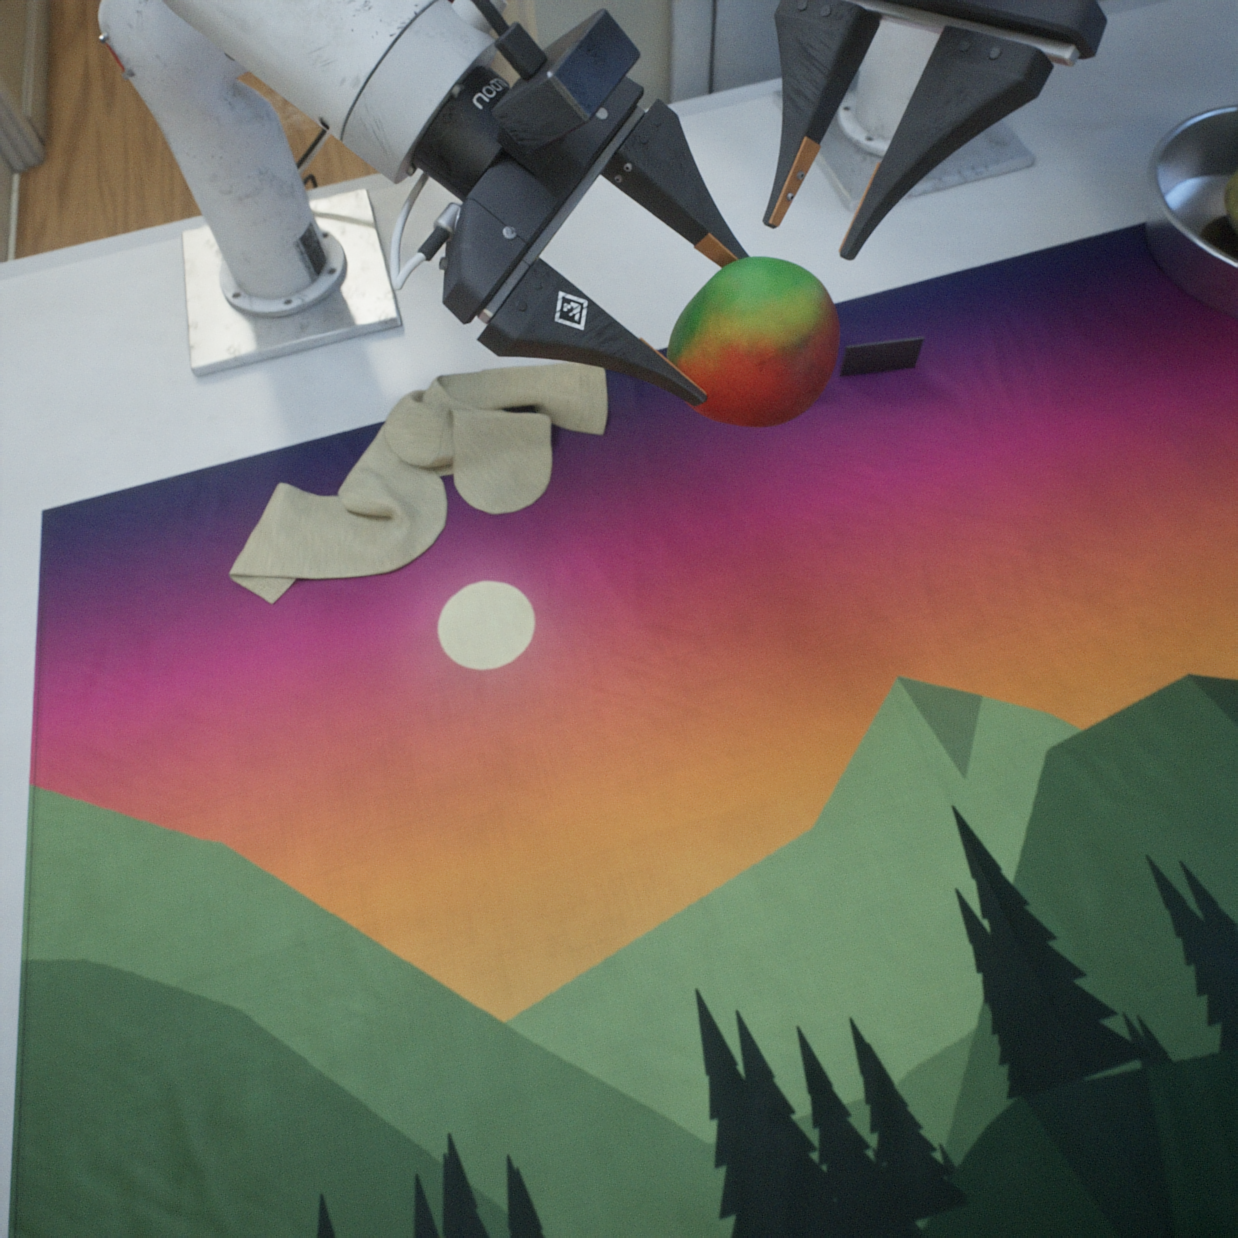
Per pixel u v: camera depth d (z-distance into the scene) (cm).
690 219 46.1
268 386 93.3
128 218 224.4
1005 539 77.6
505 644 75.9
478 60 41.4
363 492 82.4
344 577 80.5
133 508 86.2
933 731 69.4
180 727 74.1
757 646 74.1
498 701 73.2
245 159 84.0
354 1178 57.1
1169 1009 58.7
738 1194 55.3
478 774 70.2
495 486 84.2
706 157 107.4
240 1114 59.4
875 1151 55.9
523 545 80.8
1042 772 67.2
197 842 69.0
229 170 84.2
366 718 73.3
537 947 63.4
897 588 75.9
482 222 40.9
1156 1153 54.9
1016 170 102.3
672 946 62.8
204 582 81.3
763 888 64.4
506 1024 61.0
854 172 101.9
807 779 68.2
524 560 80.0
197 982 63.8
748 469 83.4
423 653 76.0
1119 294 91.3
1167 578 74.6
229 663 76.8
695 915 63.8
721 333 42.4
